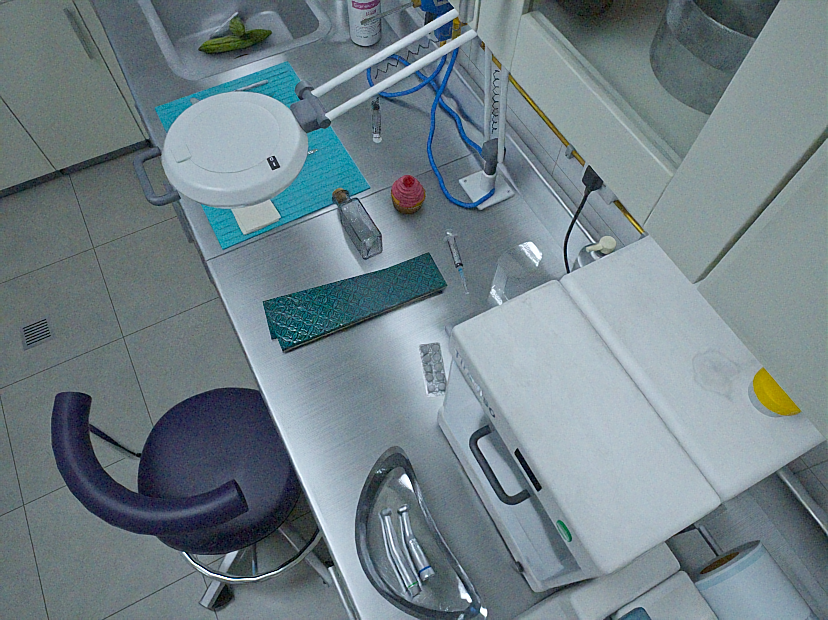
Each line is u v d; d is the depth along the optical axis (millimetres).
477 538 852
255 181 722
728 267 372
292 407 941
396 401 946
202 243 1084
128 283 2083
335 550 843
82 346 1969
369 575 794
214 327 2006
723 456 578
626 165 419
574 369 619
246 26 1626
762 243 341
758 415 597
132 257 2133
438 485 886
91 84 2000
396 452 872
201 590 1631
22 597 1620
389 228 1103
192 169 729
